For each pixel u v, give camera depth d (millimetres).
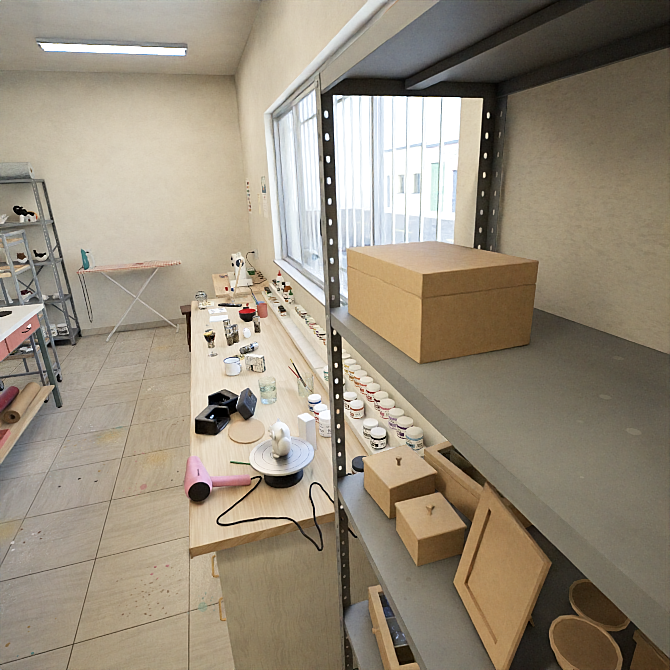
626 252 696
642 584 282
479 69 786
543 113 819
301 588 1412
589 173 742
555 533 350
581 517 341
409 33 581
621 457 411
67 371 4454
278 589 1384
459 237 1140
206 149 5336
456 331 642
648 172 645
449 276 610
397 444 1513
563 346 683
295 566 1376
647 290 671
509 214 946
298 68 2423
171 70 4860
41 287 5257
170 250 5564
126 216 5298
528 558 605
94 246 5293
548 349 674
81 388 4050
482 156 947
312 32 2097
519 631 609
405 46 636
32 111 4718
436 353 642
